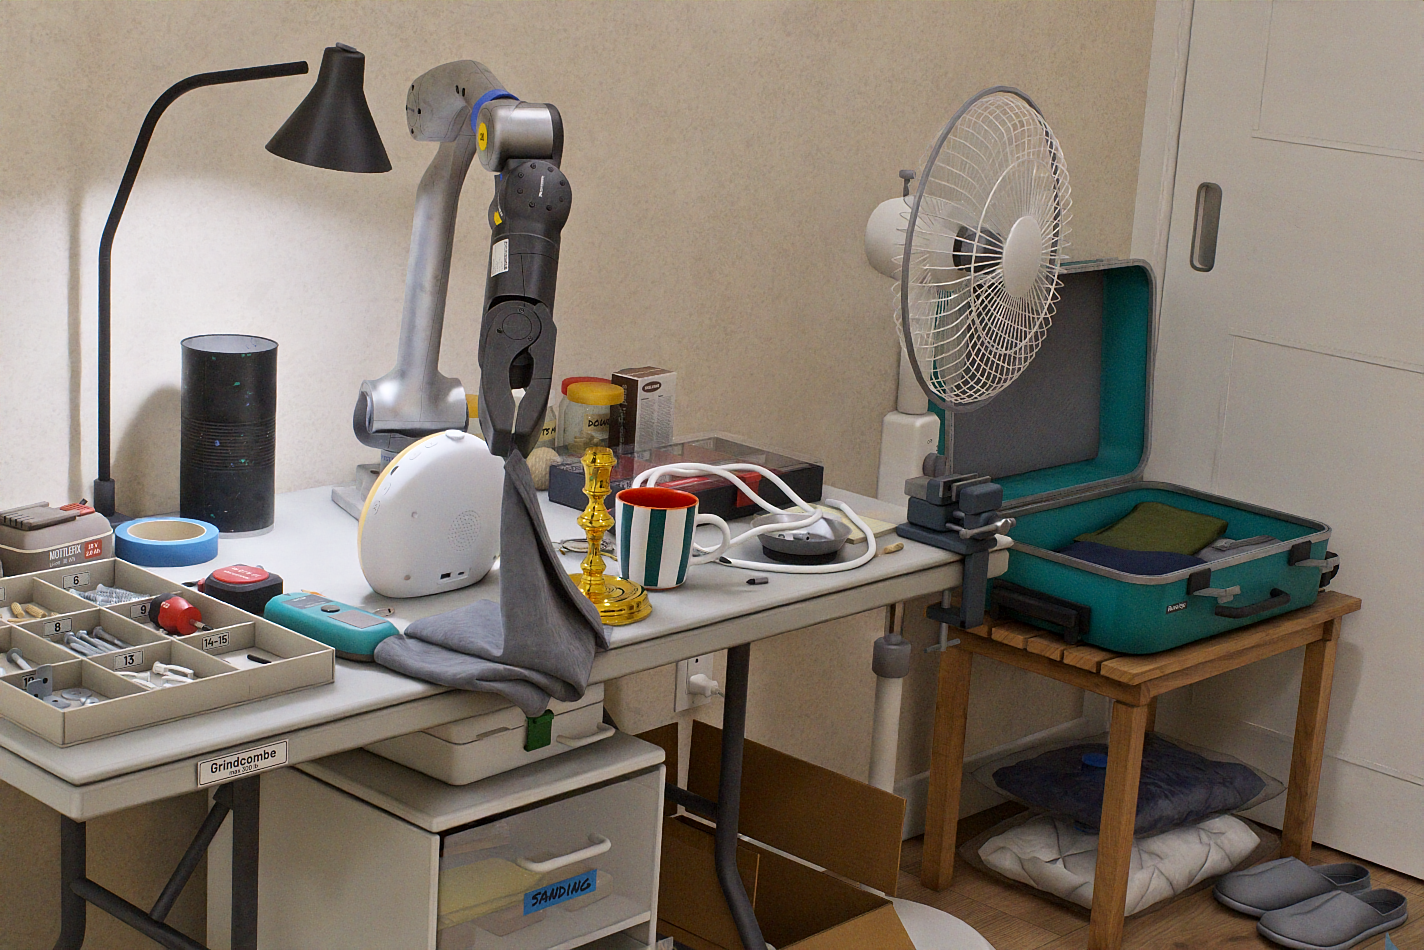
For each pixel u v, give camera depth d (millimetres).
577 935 2518
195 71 2588
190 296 2644
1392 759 3767
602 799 2615
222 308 2678
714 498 2738
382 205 2810
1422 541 3682
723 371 3295
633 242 3118
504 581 2191
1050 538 3690
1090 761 3610
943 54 3492
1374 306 3685
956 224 3090
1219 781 3682
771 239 3309
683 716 3386
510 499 2198
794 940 3114
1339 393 3746
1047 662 3430
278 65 2410
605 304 3105
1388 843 3792
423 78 2482
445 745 2406
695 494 2713
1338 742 3829
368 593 2412
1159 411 3977
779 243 3322
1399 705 3746
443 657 2218
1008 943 3469
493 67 2887
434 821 2335
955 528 2701
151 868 2771
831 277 3417
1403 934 3584
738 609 2446
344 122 2375
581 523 2375
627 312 3137
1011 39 3599
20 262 2485
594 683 2323
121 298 2582
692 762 3209
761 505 2745
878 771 3300
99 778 1922
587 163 3030
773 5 3213
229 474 2551
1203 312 3894
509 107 2297
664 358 3206
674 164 3142
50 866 2670
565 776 2458
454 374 2945
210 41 2594
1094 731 4125
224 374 2524
